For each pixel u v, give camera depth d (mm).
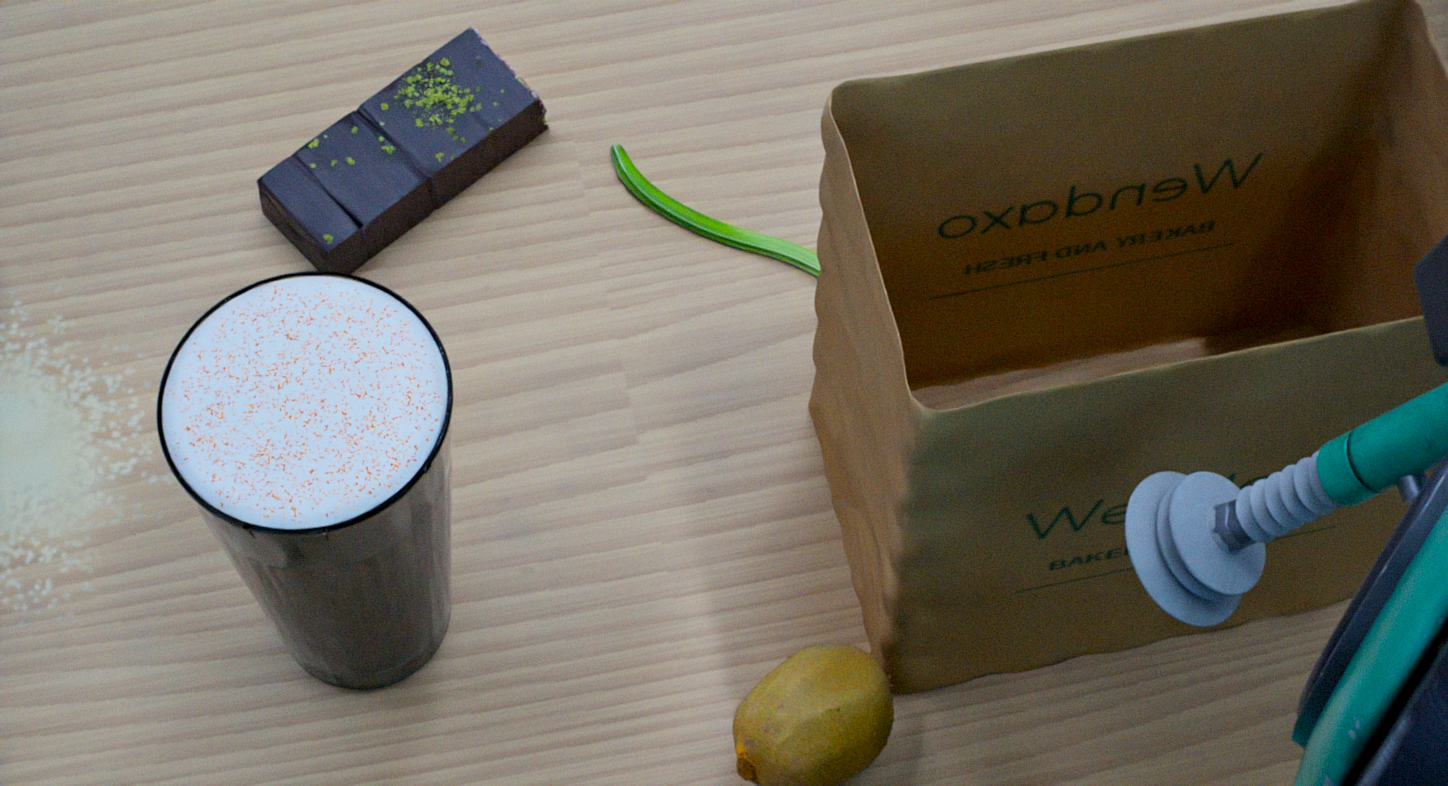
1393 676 299
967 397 942
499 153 989
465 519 920
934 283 881
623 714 883
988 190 839
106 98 1013
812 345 953
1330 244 913
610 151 992
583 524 918
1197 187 863
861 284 779
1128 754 873
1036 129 815
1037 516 791
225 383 775
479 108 981
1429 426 644
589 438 935
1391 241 853
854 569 897
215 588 907
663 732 879
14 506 923
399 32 1026
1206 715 879
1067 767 871
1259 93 822
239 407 770
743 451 932
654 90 1010
